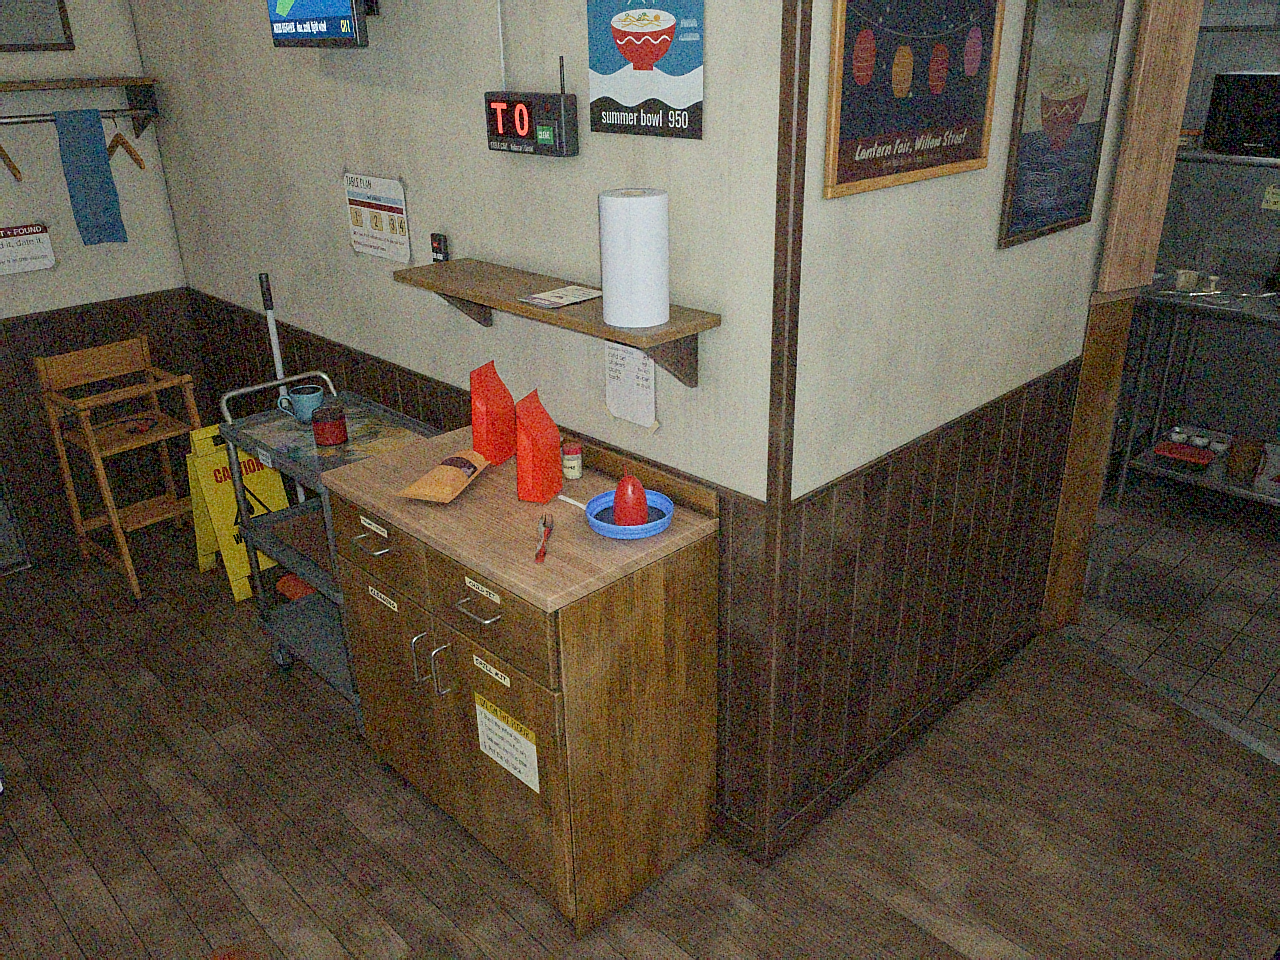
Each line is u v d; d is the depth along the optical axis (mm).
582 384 2284
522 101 2074
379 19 2427
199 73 3215
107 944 2163
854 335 1979
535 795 2050
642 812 2179
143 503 3860
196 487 3468
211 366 3897
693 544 2044
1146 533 3806
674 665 2113
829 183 1763
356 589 2389
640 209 1753
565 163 2105
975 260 2240
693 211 1891
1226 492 3718
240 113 3093
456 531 2044
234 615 3392
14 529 3697
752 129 1738
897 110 1859
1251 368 4064
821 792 2420
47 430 3626
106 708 2931
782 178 1713
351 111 2638
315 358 3224
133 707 2933
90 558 3771
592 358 2231
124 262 3654
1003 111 2147
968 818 2456
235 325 3608
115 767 2691
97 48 3410
